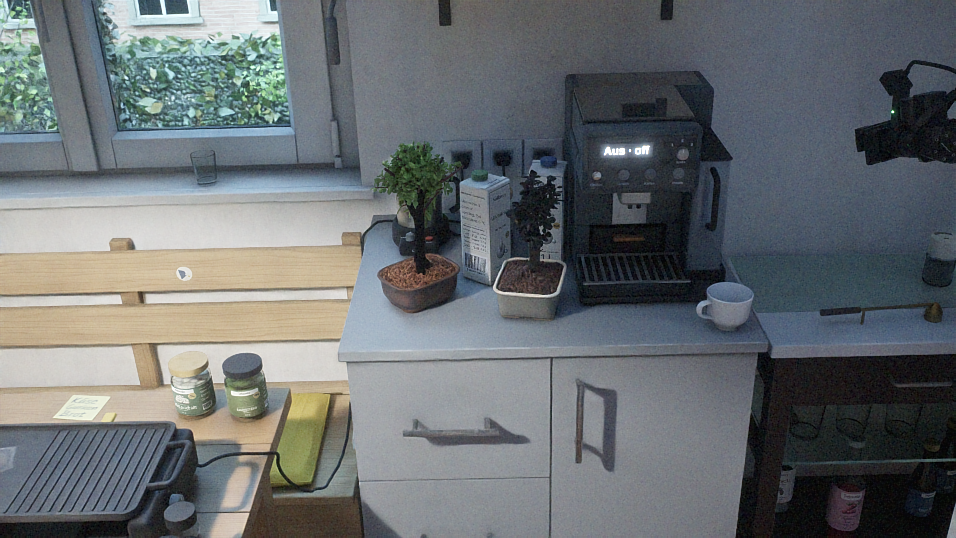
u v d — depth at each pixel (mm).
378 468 1735
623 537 1808
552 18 1952
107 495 1368
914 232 2167
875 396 1891
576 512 1780
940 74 2003
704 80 1852
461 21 1955
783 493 2259
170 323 2218
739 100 2029
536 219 1611
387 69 2000
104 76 2128
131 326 2222
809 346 1815
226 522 1450
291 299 2248
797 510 2301
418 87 2018
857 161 2090
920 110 1670
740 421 1687
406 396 1664
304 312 2204
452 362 1632
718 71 2001
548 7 1942
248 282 2169
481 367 1637
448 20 1947
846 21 1953
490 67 1998
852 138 2067
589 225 1799
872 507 2302
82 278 2165
